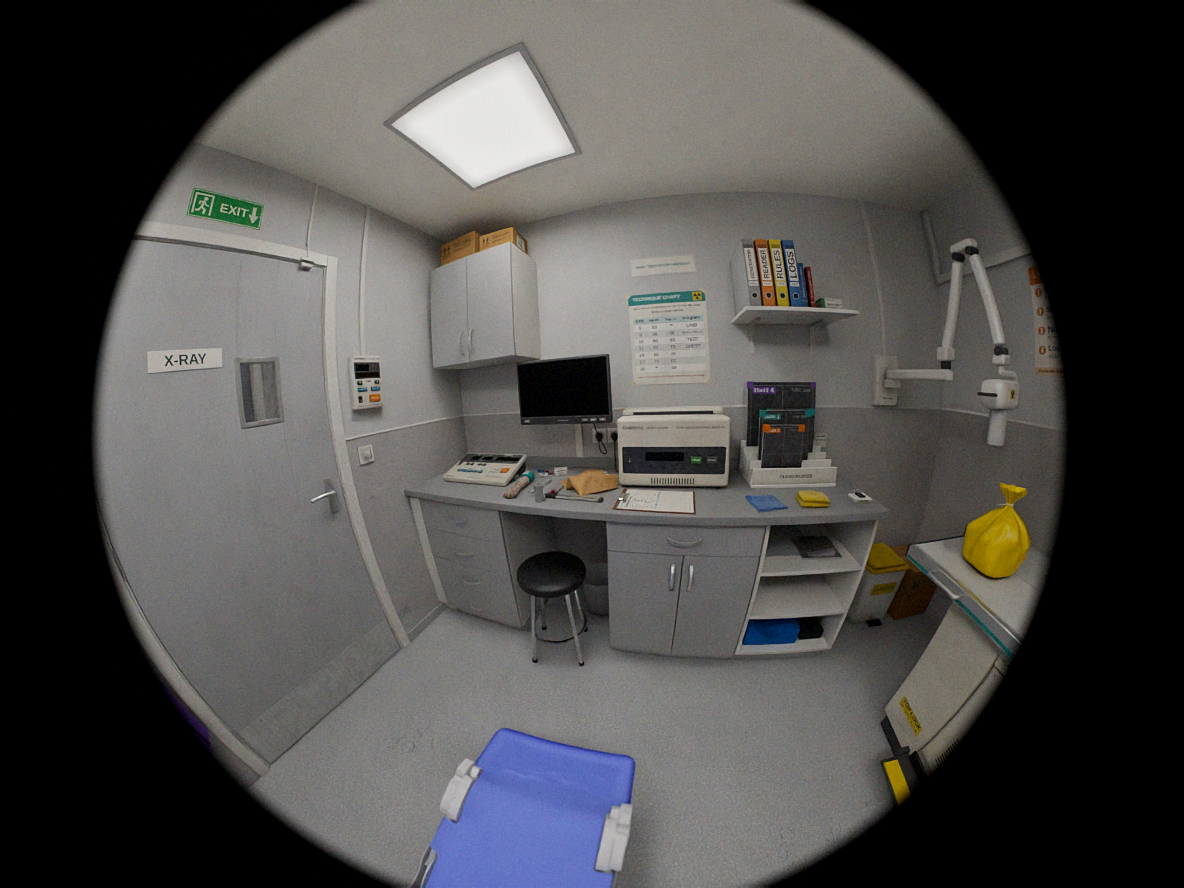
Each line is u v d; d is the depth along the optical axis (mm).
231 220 445
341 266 966
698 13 264
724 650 1039
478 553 1348
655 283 1401
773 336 1263
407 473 1444
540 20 317
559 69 503
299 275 784
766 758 573
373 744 646
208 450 513
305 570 830
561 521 1834
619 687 1060
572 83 565
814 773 438
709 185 1132
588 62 478
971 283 583
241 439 634
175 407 398
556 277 1556
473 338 1434
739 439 1413
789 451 1104
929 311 884
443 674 1107
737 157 879
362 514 1147
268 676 535
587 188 1221
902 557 1012
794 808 348
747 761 588
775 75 406
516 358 1537
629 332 1496
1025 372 373
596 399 1366
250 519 645
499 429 1850
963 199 436
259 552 657
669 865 287
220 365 541
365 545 1135
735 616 998
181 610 323
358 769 515
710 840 340
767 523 878
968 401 740
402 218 1217
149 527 287
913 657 664
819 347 1188
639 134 821
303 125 414
